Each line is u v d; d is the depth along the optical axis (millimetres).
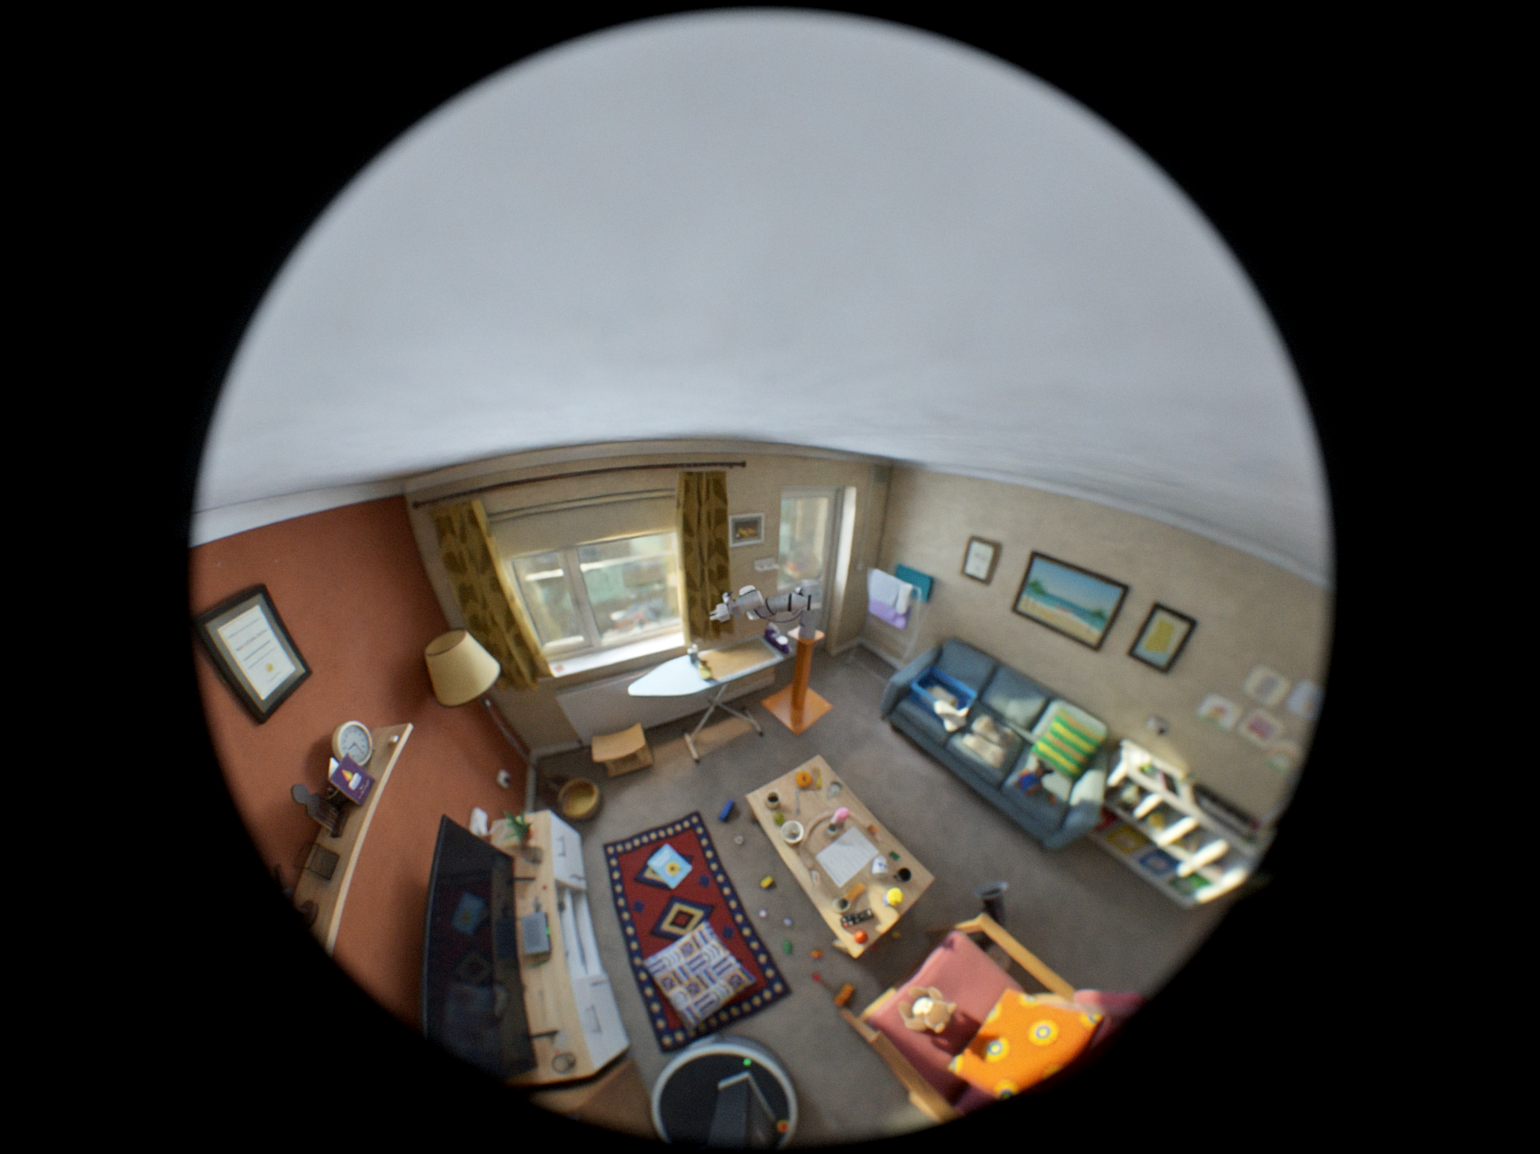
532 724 1619
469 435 482
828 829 1154
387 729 436
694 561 1858
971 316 157
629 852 1203
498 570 1150
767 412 768
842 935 636
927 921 768
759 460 1874
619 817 1423
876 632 3275
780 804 1306
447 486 916
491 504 1096
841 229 97
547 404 439
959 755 1545
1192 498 299
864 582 3088
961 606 2231
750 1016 403
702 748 2076
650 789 1673
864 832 1114
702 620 2002
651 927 799
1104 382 150
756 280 162
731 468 1793
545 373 289
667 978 520
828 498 2657
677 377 420
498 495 1104
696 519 1689
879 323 215
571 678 1701
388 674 565
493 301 109
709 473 1611
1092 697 1187
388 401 155
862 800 1621
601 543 1573
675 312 207
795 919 904
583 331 208
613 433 994
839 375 403
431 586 992
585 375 338
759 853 1298
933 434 827
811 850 1049
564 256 95
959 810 1396
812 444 1773
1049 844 833
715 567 1876
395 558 713
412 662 735
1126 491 697
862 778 1796
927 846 1212
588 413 593
